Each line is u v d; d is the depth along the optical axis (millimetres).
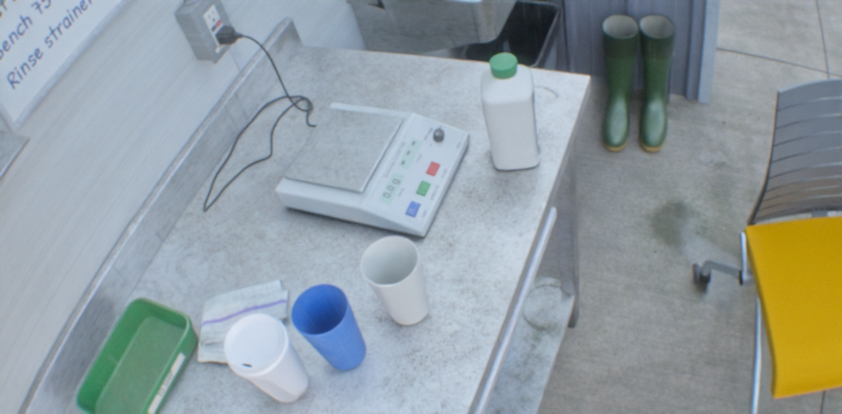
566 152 1124
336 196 1080
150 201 1130
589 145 2303
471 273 1000
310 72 1390
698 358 1740
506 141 1054
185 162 1188
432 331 952
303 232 1117
